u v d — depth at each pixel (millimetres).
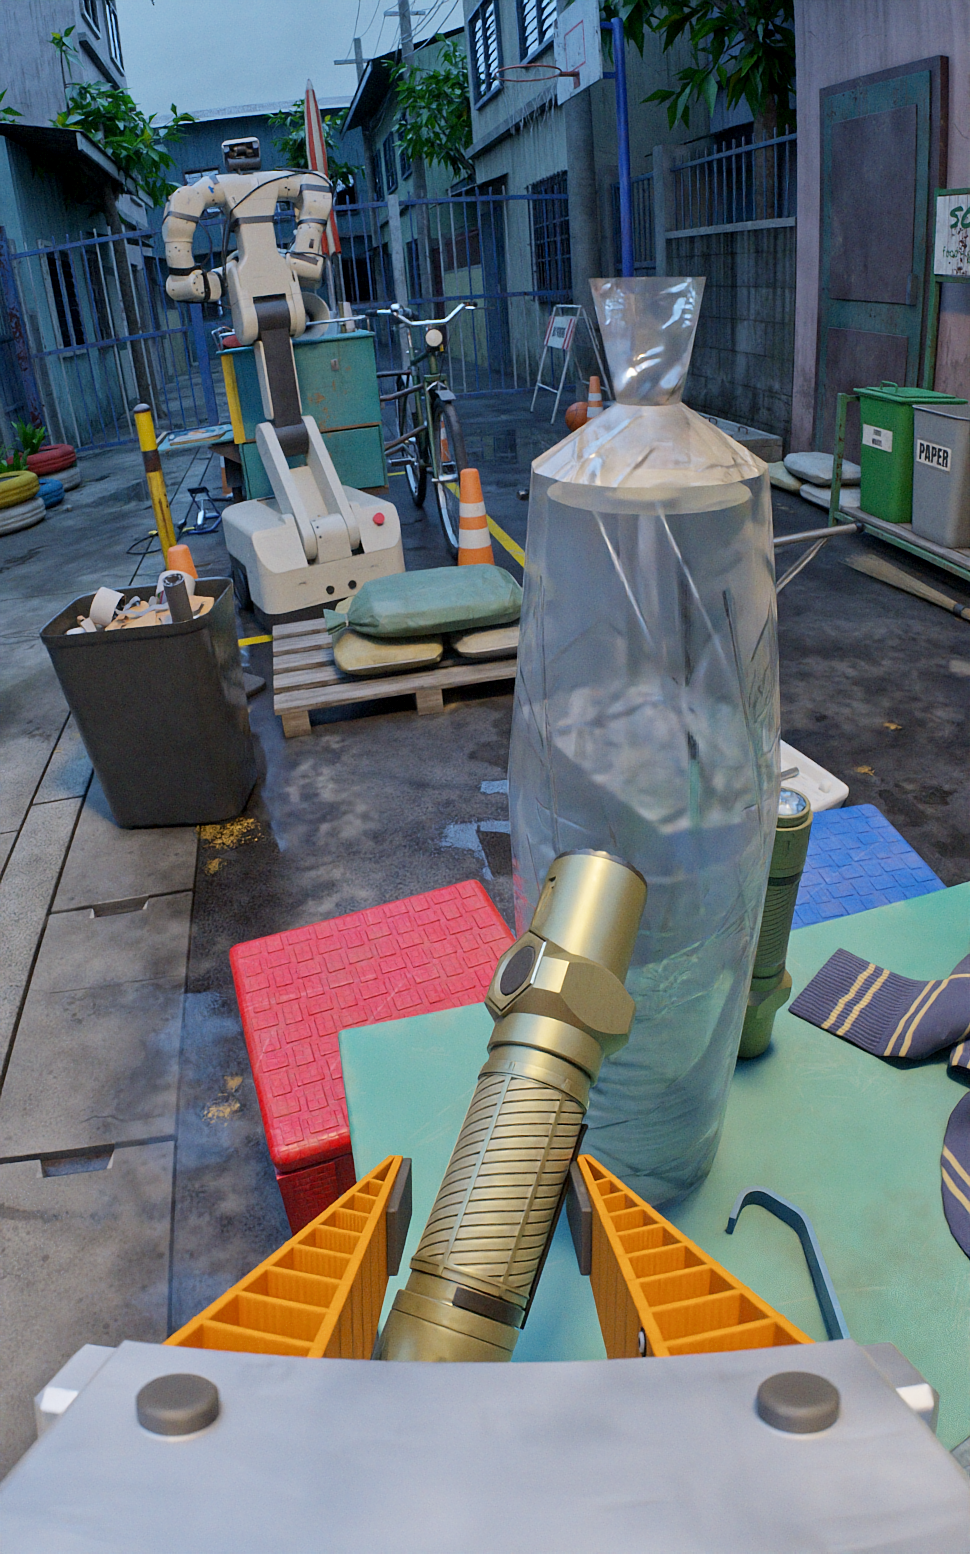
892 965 408
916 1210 293
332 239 3738
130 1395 54
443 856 1765
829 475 3830
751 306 4810
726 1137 334
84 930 1628
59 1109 1247
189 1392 52
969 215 2742
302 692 2293
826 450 4327
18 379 6643
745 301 4861
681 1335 98
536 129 7634
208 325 6726
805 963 416
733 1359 59
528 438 6023
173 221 2394
